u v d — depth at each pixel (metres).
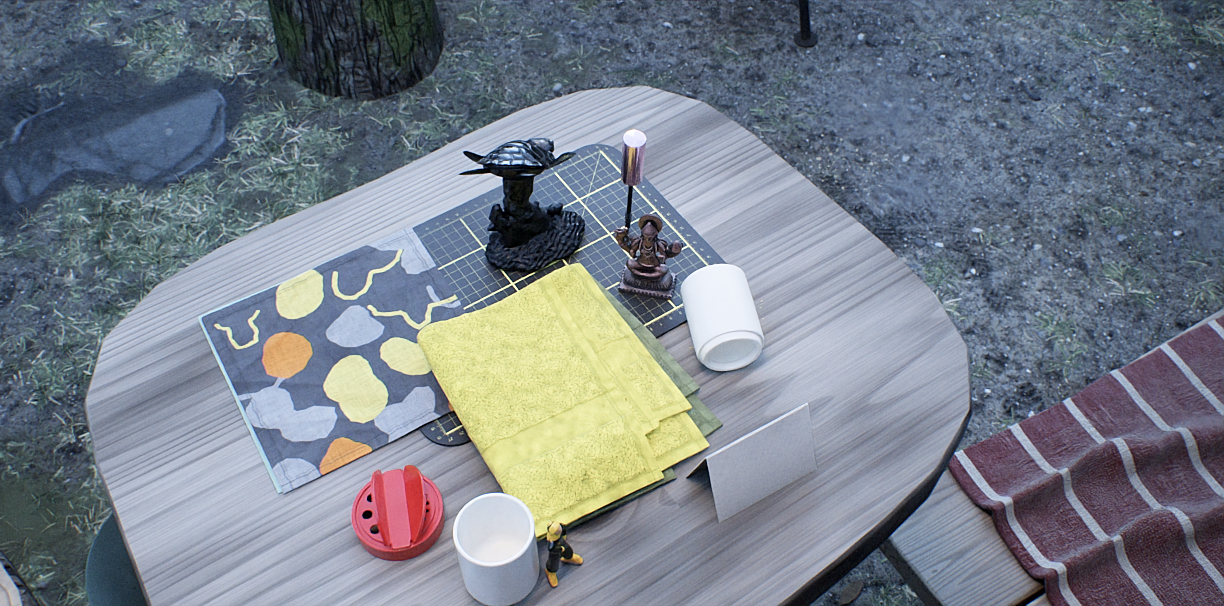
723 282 0.999
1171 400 1.644
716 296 0.992
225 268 1.084
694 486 0.950
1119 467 1.565
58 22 2.832
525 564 0.852
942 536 1.527
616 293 1.062
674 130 1.190
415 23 2.605
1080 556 1.475
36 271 2.378
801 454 0.943
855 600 1.962
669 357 1.013
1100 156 2.567
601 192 1.135
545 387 0.966
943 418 0.988
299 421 0.983
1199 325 1.728
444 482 0.952
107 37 2.800
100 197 2.489
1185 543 1.507
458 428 0.978
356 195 1.137
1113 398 1.643
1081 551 1.483
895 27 2.821
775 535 0.924
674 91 2.689
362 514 0.915
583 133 1.187
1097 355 2.255
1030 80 2.711
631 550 0.917
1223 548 1.509
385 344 1.026
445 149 1.174
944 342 1.034
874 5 2.869
